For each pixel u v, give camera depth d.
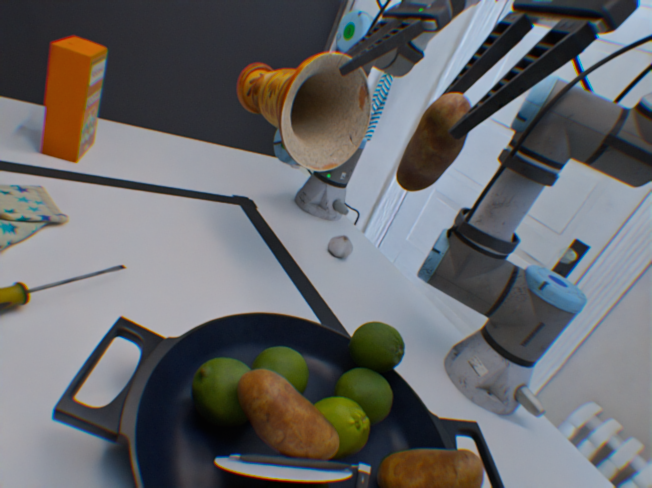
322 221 0.985
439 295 1.814
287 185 1.102
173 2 0.918
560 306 0.550
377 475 0.413
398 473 0.389
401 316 0.748
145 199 0.741
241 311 0.581
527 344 0.580
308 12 1.073
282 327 0.527
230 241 0.734
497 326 0.606
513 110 1.576
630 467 1.246
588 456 1.181
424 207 1.892
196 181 0.893
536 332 0.571
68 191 0.665
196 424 0.399
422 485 0.371
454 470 0.365
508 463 0.534
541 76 0.320
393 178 2.006
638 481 1.082
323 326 0.542
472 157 1.711
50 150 0.730
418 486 0.372
